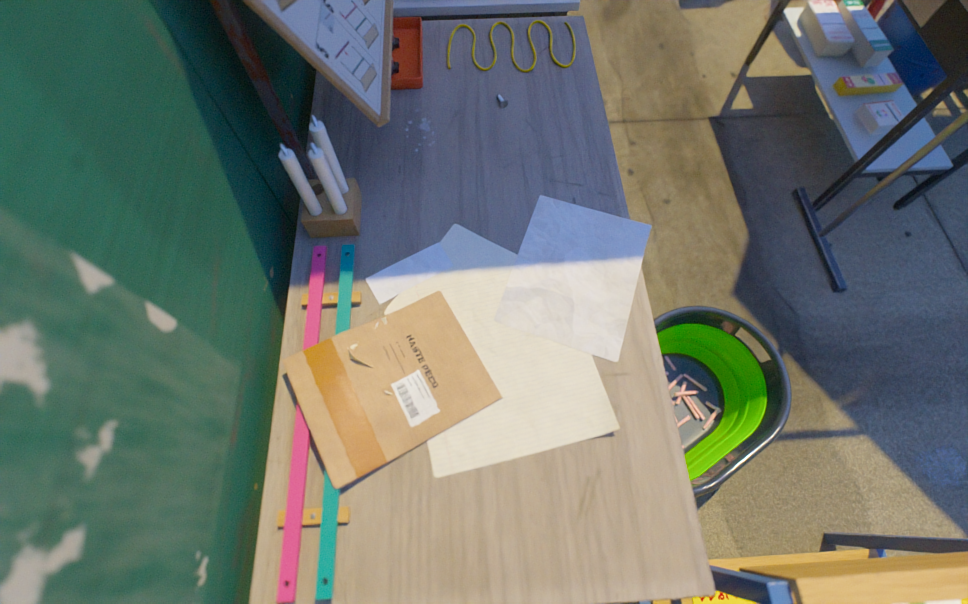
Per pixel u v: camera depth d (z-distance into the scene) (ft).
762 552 4.359
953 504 4.538
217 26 2.245
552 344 2.572
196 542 1.873
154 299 1.693
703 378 5.039
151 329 1.669
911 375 5.074
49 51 1.305
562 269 2.767
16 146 1.194
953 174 6.225
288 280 2.986
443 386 2.458
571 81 3.428
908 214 5.953
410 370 2.491
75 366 1.339
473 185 3.030
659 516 2.221
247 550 2.283
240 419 2.278
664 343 4.836
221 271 2.169
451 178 3.052
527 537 2.181
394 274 2.751
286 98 3.111
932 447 4.760
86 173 1.413
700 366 5.077
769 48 7.236
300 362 2.425
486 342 2.574
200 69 2.076
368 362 2.475
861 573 2.031
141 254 1.637
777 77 6.972
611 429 2.350
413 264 2.779
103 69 1.503
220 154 2.213
